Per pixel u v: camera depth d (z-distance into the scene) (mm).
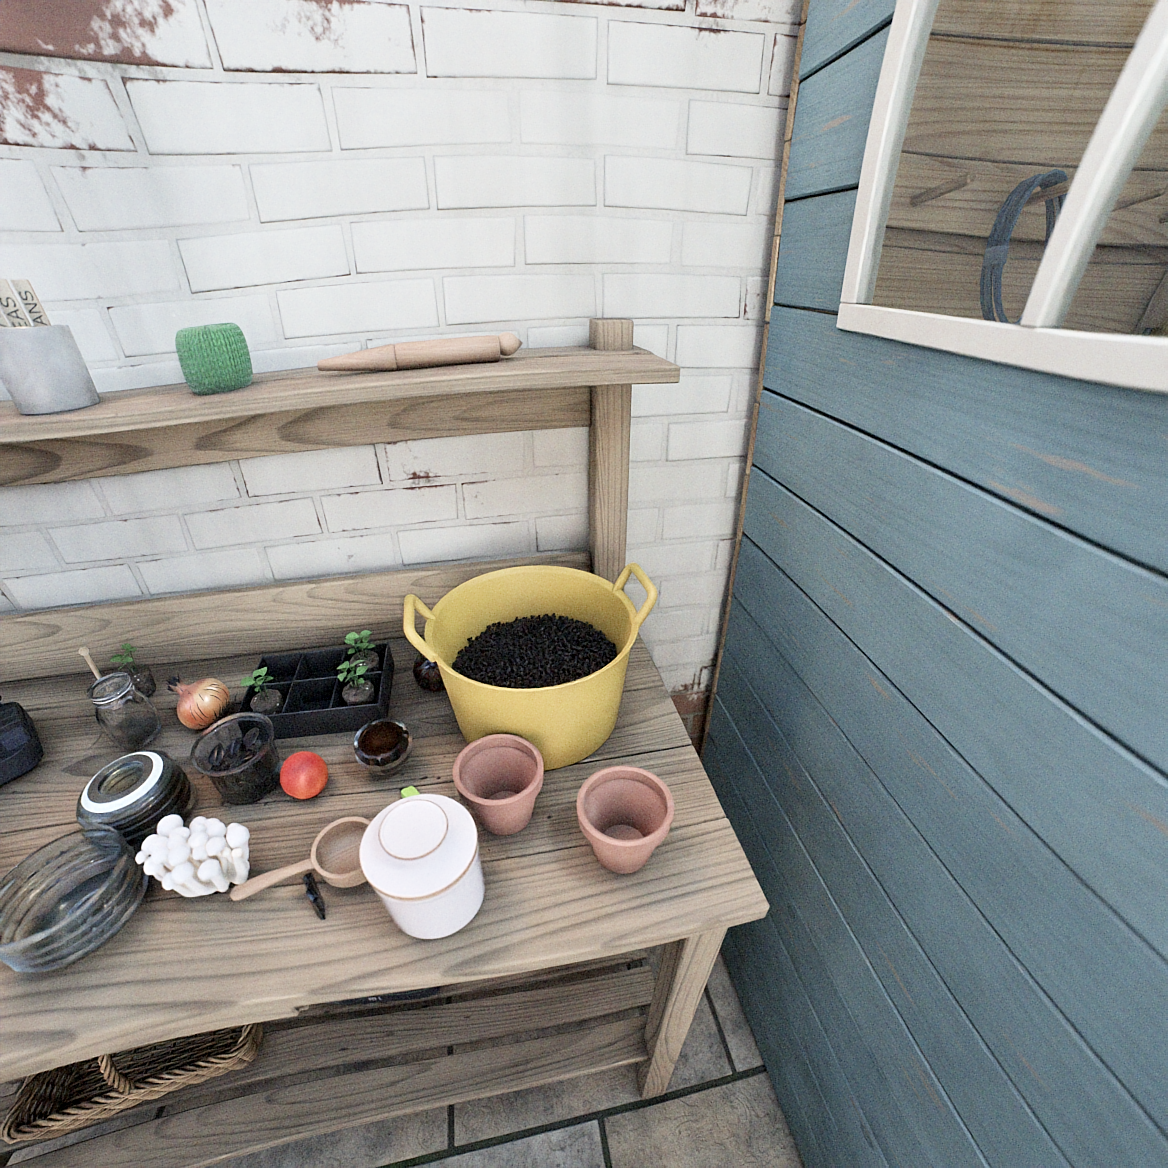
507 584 766
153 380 658
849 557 639
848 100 512
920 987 554
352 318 678
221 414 512
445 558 894
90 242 568
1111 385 323
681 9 565
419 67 550
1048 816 398
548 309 725
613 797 562
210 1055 825
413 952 461
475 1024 886
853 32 493
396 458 793
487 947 468
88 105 511
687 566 999
